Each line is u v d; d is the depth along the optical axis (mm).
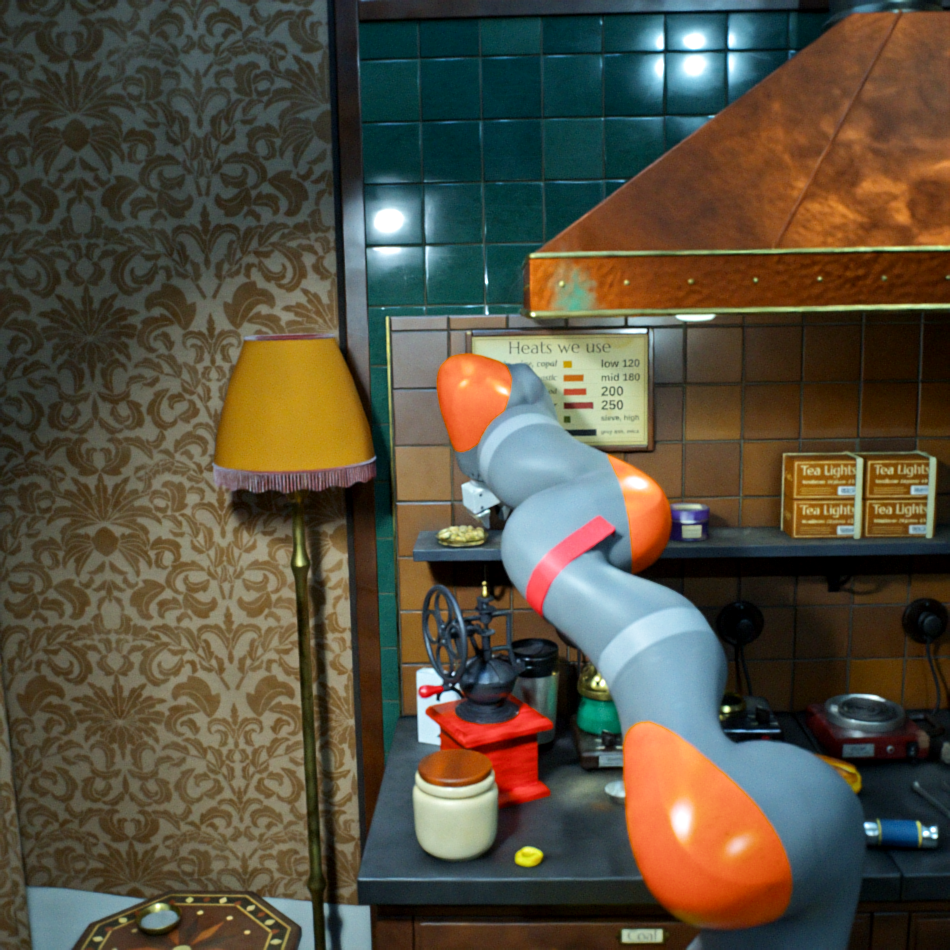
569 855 1425
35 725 1970
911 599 1853
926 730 1697
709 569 1857
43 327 1851
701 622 1164
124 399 1864
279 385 1600
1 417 1877
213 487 1885
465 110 1763
